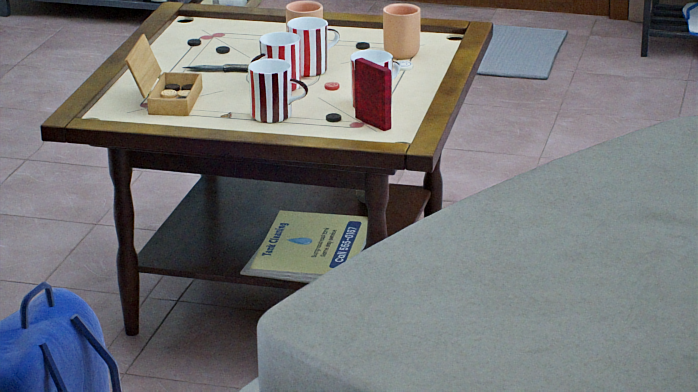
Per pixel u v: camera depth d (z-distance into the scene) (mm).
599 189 1860
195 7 3877
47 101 4726
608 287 1657
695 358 1535
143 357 3471
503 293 1648
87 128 3248
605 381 1501
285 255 3491
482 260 1711
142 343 3522
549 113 4616
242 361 3453
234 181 3863
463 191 4173
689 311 1613
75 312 2888
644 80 4829
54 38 5185
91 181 4245
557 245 1739
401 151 3136
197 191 3816
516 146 4418
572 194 1849
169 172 4290
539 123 4554
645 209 1813
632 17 5266
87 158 4373
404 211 3714
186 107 3331
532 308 1621
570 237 1755
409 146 3165
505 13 5355
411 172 4277
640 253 1722
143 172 4293
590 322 1596
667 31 4985
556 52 5010
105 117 3337
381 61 3370
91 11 5407
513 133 4495
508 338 1570
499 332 1580
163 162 3370
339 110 3359
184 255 3535
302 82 3285
